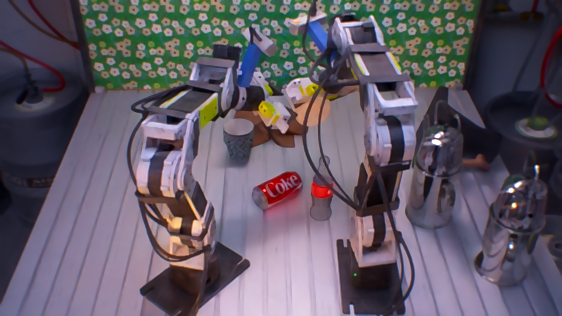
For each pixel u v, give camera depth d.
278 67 1.932
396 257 1.394
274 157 1.689
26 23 2.496
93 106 1.889
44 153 2.390
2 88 2.539
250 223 1.479
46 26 2.505
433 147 1.349
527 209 1.207
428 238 1.443
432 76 1.965
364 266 1.269
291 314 1.279
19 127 2.302
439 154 1.349
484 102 2.758
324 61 1.923
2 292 2.377
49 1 2.441
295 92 1.369
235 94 1.308
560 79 2.623
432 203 1.422
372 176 1.104
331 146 1.732
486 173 1.639
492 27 2.538
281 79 1.958
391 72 1.114
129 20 1.824
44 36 2.531
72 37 2.536
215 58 1.291
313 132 1.786
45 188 2.487
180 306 1.265
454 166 1.368
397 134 1.070
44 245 1.418
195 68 1.233
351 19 1.306
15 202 2.596
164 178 1.018
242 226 1.488
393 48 1.902
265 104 1.329
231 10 1.813
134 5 1.797
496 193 1.574
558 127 2.348
